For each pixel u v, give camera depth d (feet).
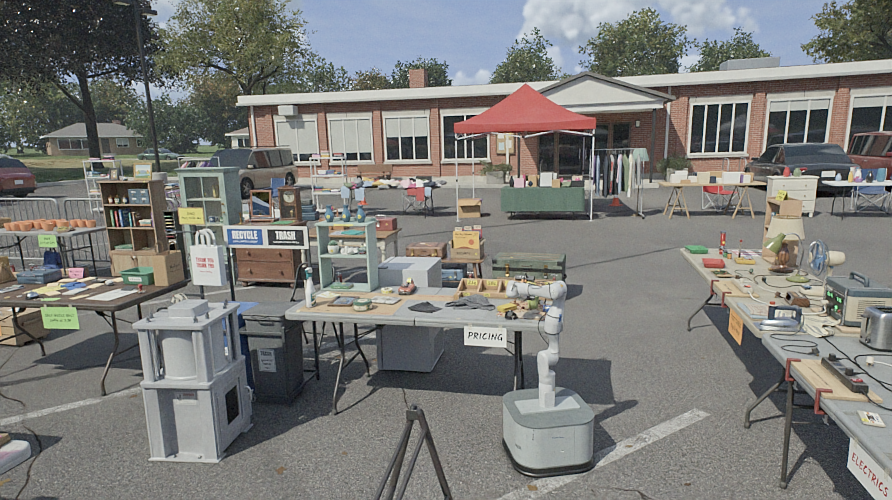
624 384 13.679
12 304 13.698
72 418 12.826
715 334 16.954
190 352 10.634
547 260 20.607
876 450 6.395
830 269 12.265
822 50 102.454
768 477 9.939
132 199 25.041
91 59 121.208
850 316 10.121
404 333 14.502
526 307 11.924
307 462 10.702
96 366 15.816
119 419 12.685
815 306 11.568
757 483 9.775
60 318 13.453
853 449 6.823
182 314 10.716
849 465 6.912
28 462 11.116
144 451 11.316
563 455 9.999
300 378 13.654
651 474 10.058
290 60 122.809
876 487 6.332
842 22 105.072
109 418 12.752
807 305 11.481
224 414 11.019
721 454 10.650
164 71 128.810
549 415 10.233
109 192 25.673
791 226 13.973
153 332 10.817
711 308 19.477
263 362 13.002
